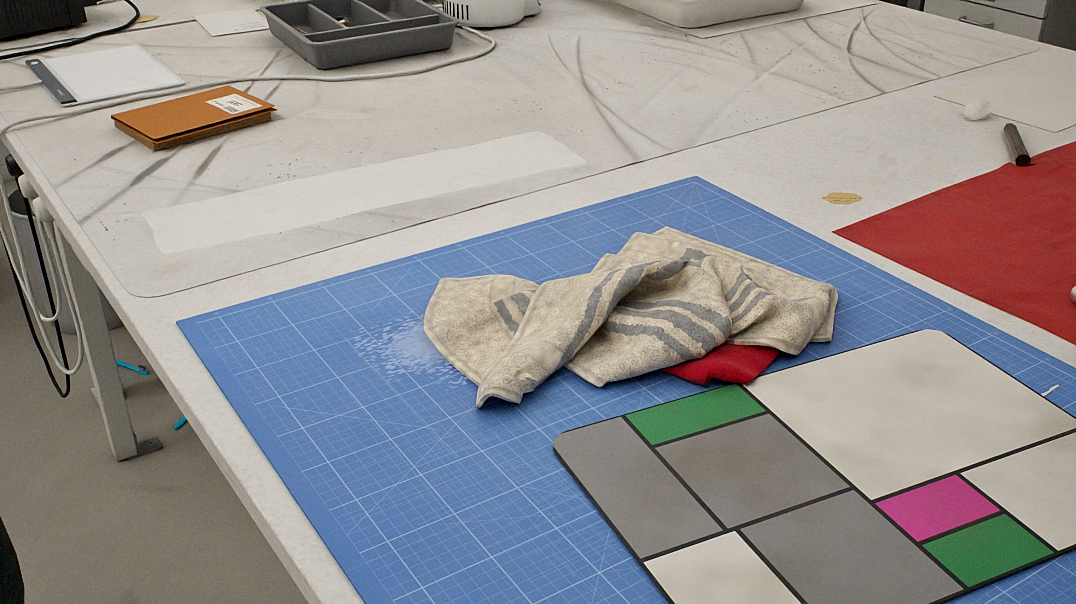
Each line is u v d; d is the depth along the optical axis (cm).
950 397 84.2
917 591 66.1
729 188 121.3
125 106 146.8
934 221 113.2
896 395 84.5
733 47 168.7
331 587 67.6
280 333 94.0
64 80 155.5
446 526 72.0
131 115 138.3
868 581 66.9
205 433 82.4
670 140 134.1
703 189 120.4
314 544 71.1
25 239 227.6
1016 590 66.5
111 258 107.2
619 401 84.6
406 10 181.5
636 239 106.7
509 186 122.1
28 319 177.7
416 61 163.7
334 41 157.1
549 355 86.6
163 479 195.0
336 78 155.0
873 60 162.3
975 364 88.3
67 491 192.3
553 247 108.1
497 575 68.0
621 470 76.6
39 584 172.2
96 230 112.8
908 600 65.5
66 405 215.6
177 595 169.9
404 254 107.6
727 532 70.9
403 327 94.7
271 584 171.8
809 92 149.6
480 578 67.8
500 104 146.3
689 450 78.6
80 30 180.3
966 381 86.1
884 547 69.5
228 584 171.9
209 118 137.1
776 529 71.1
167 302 99.5
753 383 86.1
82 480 195.0
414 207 117.2
